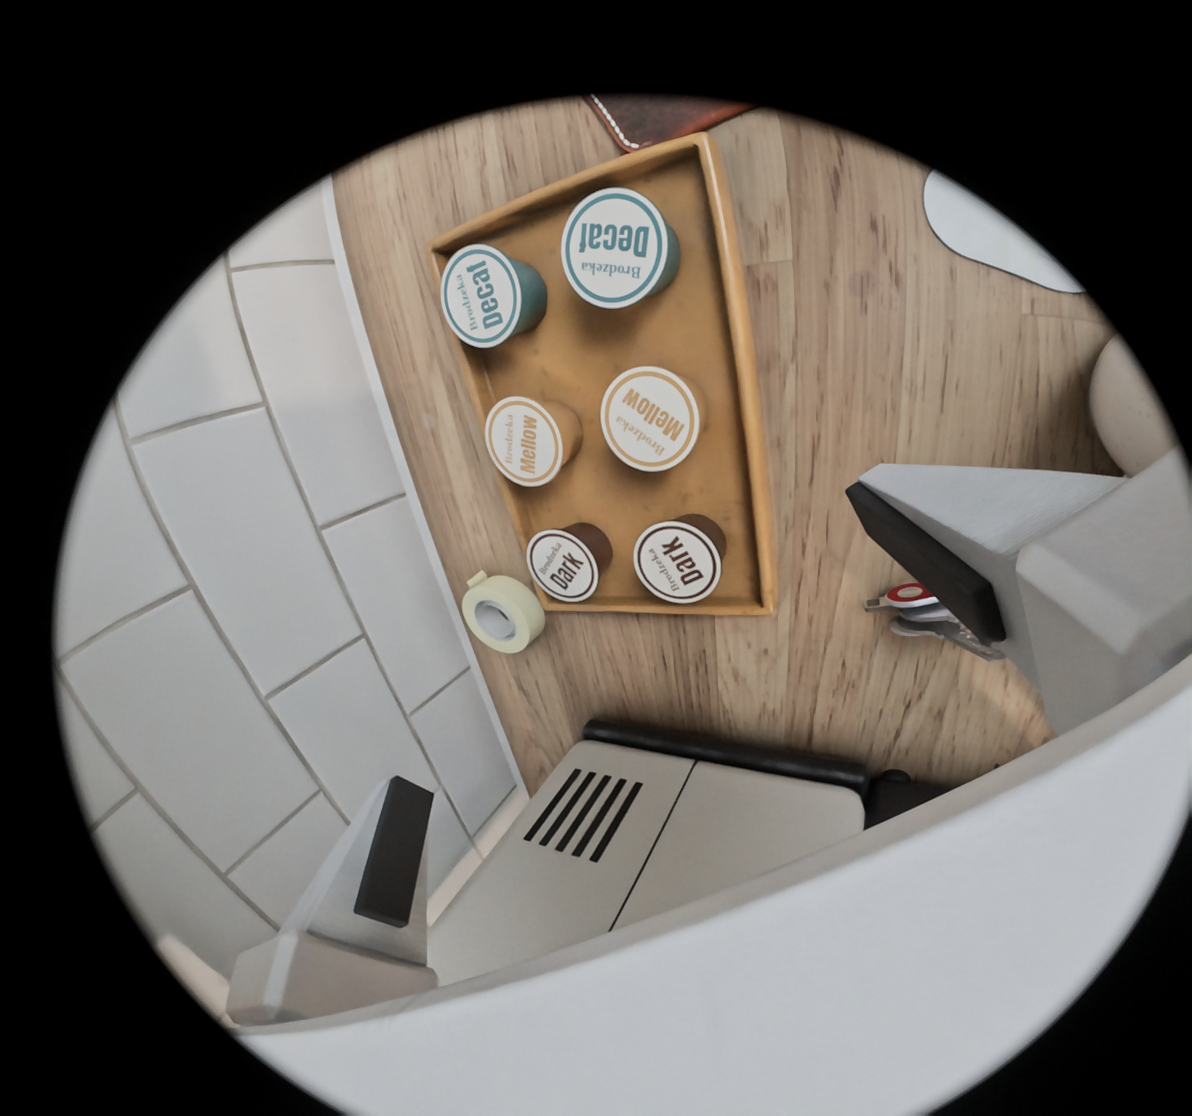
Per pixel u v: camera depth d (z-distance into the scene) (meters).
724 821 0.270
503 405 0.227
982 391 0.177
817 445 0.215
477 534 0.328
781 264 0.181
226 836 0.244
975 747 0.263
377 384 0.290
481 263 0.193
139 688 0.201
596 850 0.267
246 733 0.251
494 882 0.258
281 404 0.243
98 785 0.183
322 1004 0.052
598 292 0.183
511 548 0.323
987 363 0.171
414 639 0.351
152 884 0.205
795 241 0.174
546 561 0.270
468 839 0.428
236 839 0.249
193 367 0.199
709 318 0.198
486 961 0.219
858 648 0.261
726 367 0.207
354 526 0.296
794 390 0.206
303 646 0.277
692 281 0.192
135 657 0.198
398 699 0.344
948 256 0.156
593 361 0.228
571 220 0.170
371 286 0.256
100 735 0.185
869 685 0.270
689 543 0.228
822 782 0.292
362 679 0.316
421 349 0.267
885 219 0.157
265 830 0.264
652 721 0.359
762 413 0.214
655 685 0.338
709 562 0.229
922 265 0.161
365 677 0.318
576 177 0.174
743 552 0.251
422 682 0.362
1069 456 0.175
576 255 0.177
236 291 0.205
